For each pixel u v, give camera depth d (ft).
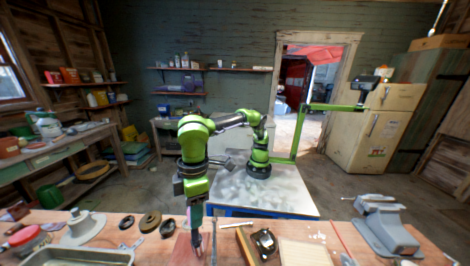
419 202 5.669
